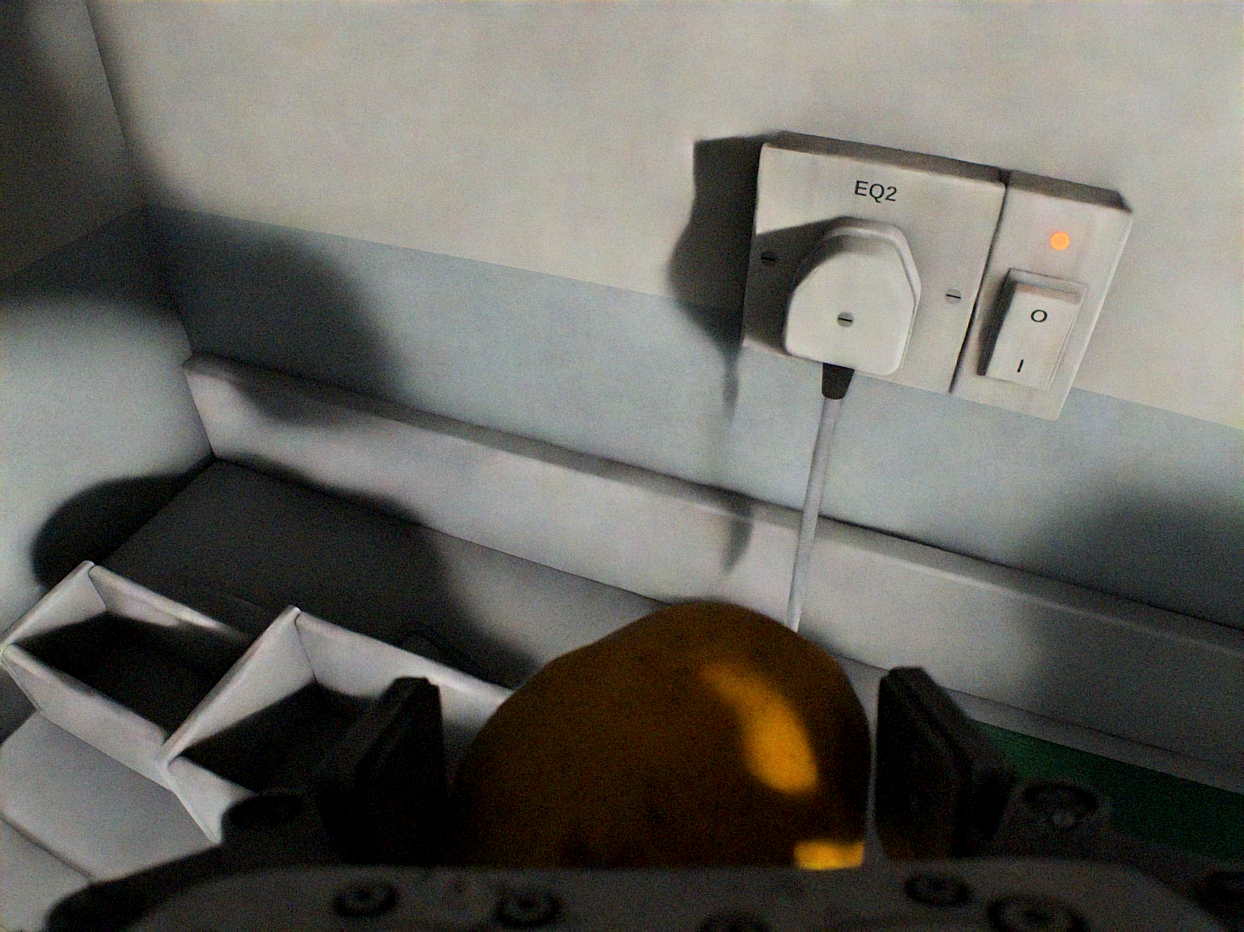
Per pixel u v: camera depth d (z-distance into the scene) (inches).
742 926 2.37
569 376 16.33
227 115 15.66
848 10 10.47
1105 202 9.97
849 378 11.75
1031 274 10.45
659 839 4.51
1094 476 13.08
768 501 16.25
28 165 15.21
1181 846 13.40
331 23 13.56
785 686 5.15
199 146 16.44
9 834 13.61
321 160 15.46
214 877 3.63
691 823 4.54
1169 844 13.45
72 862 12.39
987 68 10.20
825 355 11.16
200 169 16.83
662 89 12.16
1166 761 14.80
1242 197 9.73
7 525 16.82
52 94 15.23
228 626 13.41
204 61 15.06
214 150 16.35
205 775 10.66
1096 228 9.78
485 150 13.98
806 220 11.33
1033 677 15.20
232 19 14.24
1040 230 10.10
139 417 19.70
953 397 13.31
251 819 3.82
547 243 14.65
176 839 12.63
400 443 18.39
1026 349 10.90
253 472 21.60
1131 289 11.10
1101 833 3.30
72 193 16.35
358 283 17.04
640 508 16.64
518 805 4.79
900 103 10.94
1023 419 13.02
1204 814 13.84
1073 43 9.58
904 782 4.79
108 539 19.64
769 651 5.40
